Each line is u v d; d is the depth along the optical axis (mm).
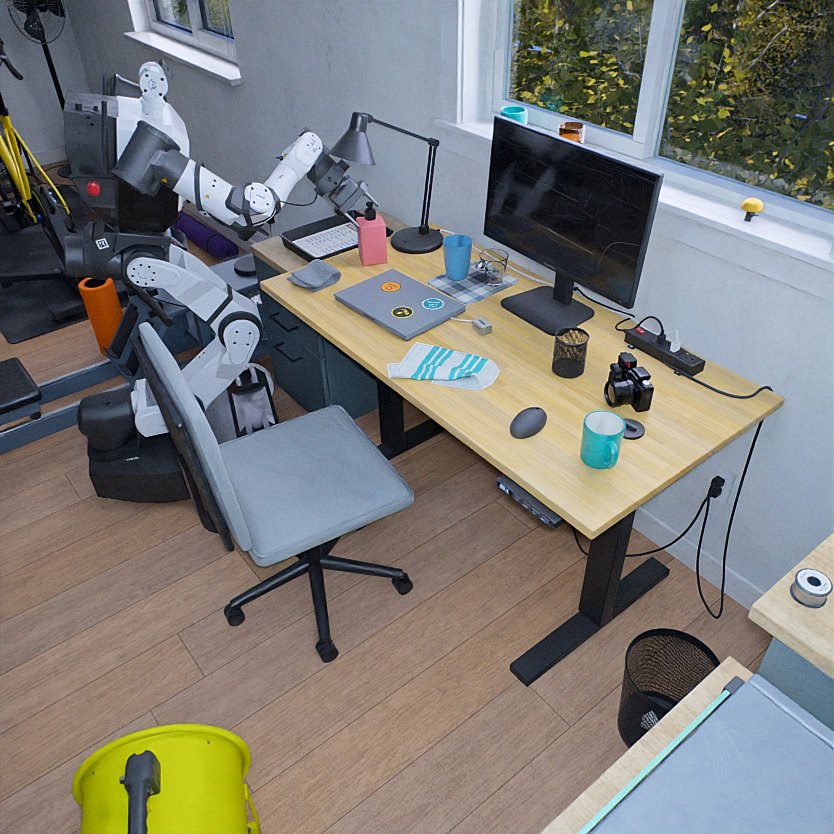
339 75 2711
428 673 2015
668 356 1817
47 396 2902
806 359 1708
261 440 2066
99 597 2237
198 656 2070
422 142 2489
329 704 1950
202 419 1475
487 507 2498
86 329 3441
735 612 2151
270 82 3126
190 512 2507
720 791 539
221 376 2453
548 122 2148
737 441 1958
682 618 2138
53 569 2325
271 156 3390
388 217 2775
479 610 2173
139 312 2915
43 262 3972
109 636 2128
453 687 1981
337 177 2106
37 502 2559
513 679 1996
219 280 2357
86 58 4893
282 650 2080
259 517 1837
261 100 3251
